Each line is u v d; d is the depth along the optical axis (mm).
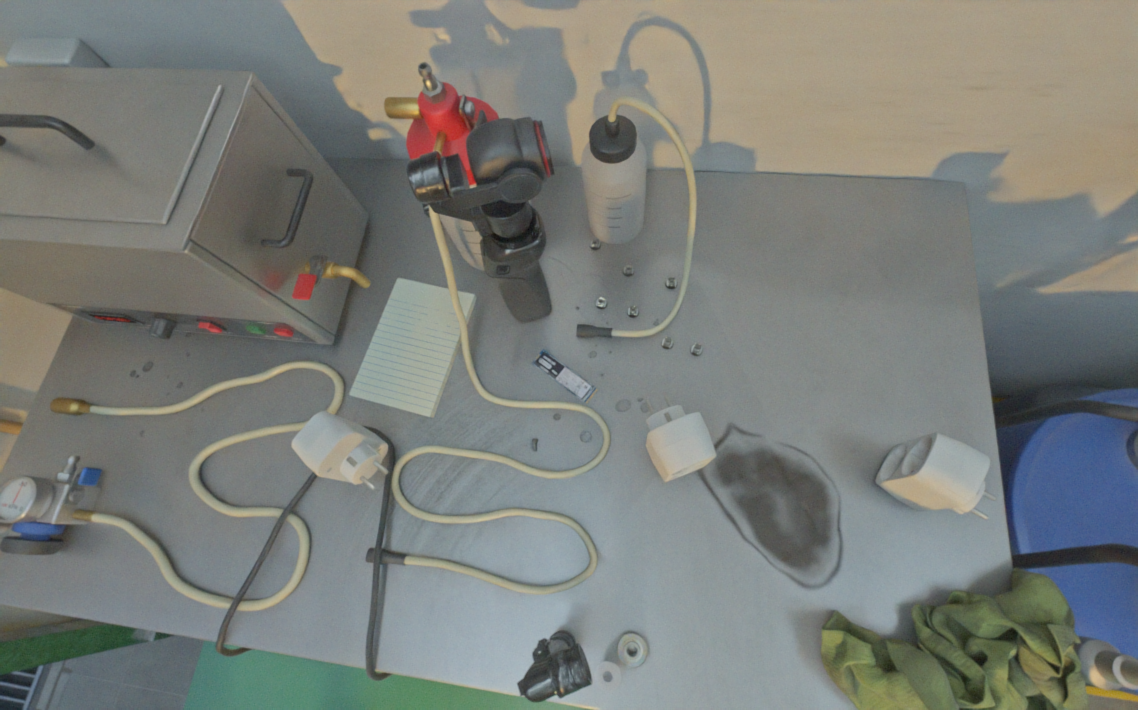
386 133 675
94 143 449
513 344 611
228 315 559
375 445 551
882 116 552
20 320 1055
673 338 594
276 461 594
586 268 633
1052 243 719
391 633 524
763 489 532
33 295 579
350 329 639
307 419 607
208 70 472
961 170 611
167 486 597
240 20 538
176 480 599
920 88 514
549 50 526
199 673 1374
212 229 437
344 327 640
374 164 717
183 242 413
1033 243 724
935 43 469
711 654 491
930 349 561
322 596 542
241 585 554
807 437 545
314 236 569
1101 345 994
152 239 417
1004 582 486
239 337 651
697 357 584
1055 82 490
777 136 597
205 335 657
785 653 485
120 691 1380
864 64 497
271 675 1355
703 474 543
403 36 532
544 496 552
